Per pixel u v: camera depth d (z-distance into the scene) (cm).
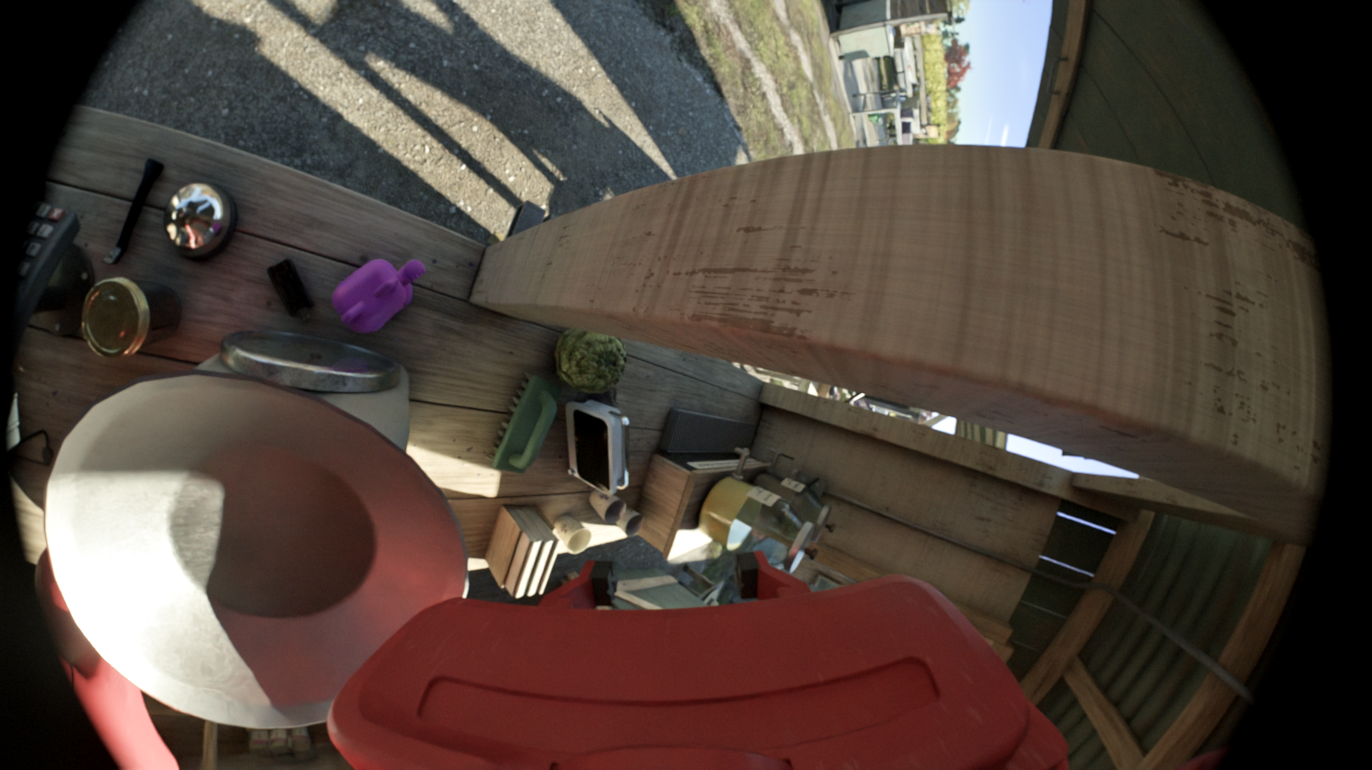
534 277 25.0
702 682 6.6
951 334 7.1
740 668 6.9
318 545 14.1
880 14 240.3
